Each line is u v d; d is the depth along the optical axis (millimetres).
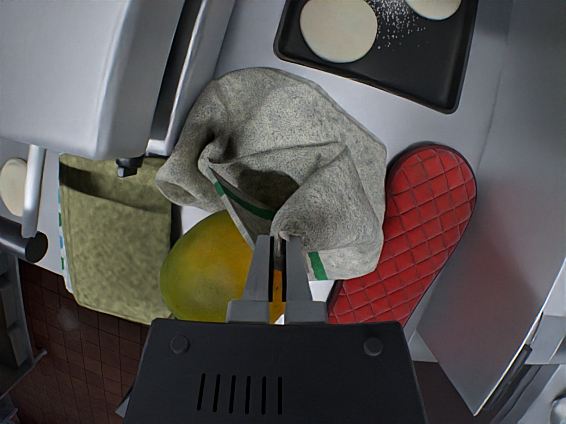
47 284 1334
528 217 221
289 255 131
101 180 288
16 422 1652
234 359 76
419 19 271
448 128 302
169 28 148
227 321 100
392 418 62
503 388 332
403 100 295
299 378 72
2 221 162
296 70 288
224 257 219
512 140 259
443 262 313
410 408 64
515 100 258
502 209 260
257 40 280
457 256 321
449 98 286
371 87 292
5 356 1160
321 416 64
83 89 115
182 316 239
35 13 103
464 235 317
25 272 1319
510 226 243
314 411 65
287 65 287
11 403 1633
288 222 144
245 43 280
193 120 219
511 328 206
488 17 268
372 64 285
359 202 207
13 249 156
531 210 218
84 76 113
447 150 291
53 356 1464
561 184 187
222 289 215
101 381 1499
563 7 183
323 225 165
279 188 264
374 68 286
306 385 71
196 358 75
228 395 67
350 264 286
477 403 210
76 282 318
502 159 272
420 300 334
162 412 62
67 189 290
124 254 307
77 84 114
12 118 116
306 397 68
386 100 295
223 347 79
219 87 256
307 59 283
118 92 123
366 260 275
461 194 292
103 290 319
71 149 123
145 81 144
